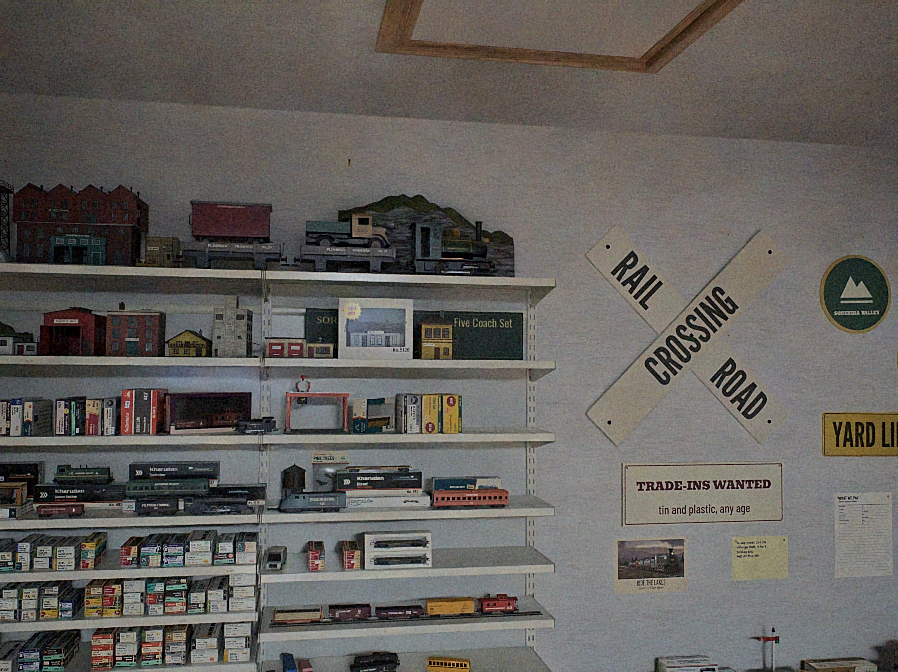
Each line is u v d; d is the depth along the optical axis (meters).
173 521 2.130
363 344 2.287
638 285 2.652
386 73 2.166
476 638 2.525
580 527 2.600
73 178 2.370
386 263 2.314
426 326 2.297
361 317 2.358
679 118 2.534
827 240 2.793
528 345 2.577
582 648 2.586
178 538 2.210
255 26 1.874
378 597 2.477
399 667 2.349
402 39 1.923
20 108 2.351
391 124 2.541
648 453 2.649
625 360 2.647
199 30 1.899
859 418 2.782
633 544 2.627
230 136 2.453
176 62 2.100
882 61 2.056
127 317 2.156
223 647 2.272
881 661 2.769
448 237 2.334
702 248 2.710
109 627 2.095
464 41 1.942
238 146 2.456
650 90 2.282
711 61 2.065
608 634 2.603
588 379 2.623
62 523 2.082
